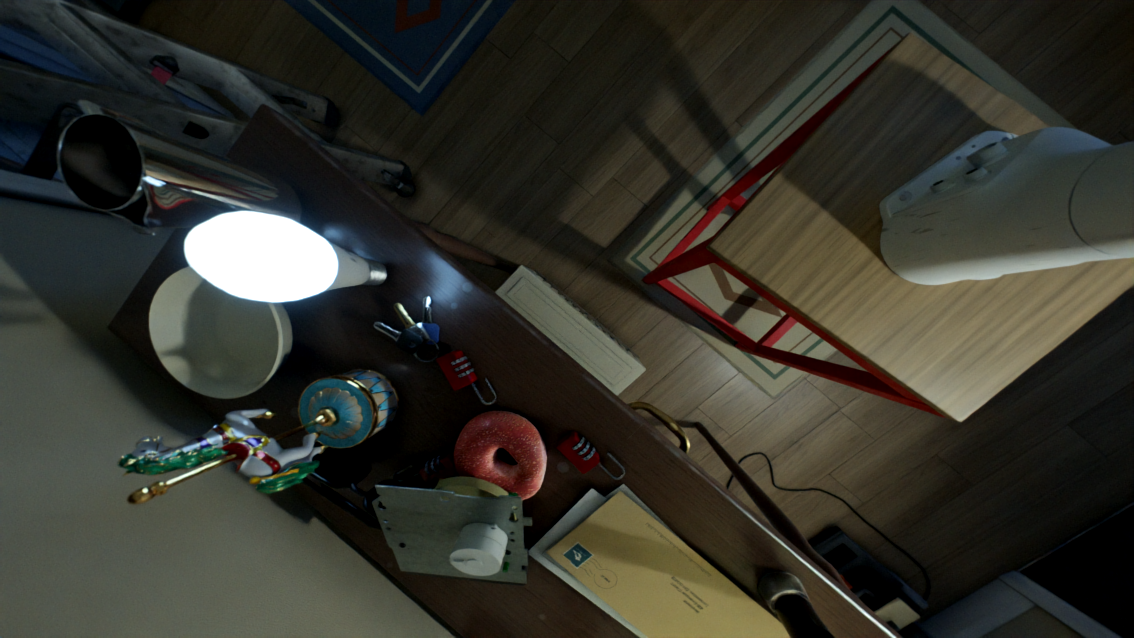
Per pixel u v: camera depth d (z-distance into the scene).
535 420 0.255
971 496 0.967
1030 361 0.371
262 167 0.256
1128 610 0.803
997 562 0.981
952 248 0.313
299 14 1.033
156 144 0.169
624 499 0.247
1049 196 0.245
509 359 0.251
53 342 0.269
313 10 1.021
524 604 0.276
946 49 0.840
